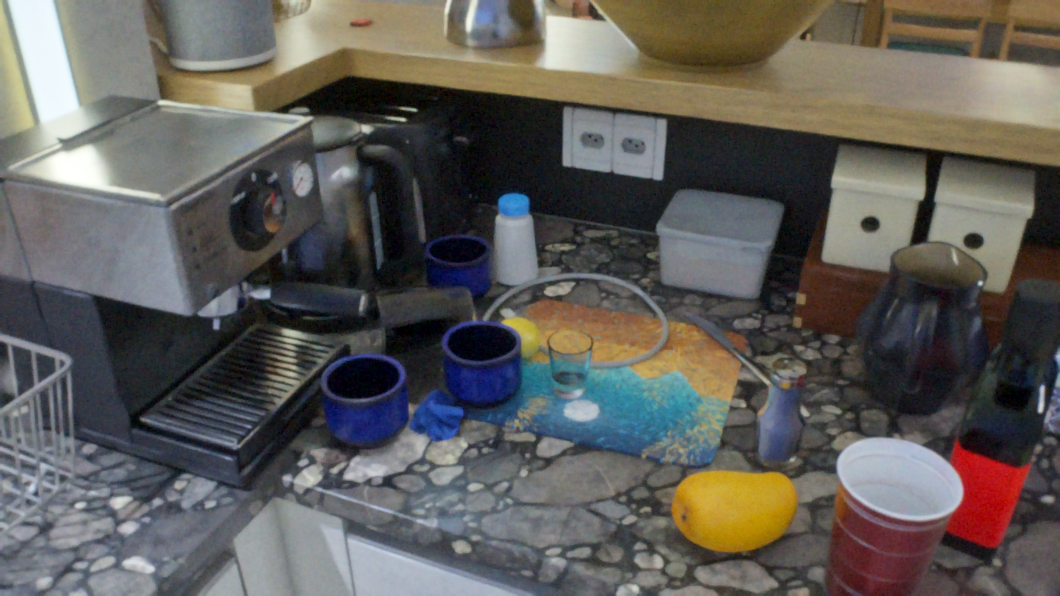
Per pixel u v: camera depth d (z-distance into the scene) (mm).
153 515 785
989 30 4640
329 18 1300
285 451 862
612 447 860
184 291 710
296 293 809
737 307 1096
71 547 750
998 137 894
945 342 845
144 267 712
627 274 1172
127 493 810
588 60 1083
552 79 1061
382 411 830
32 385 855
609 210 1290
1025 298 654
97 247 722
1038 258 1028
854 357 998
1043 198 1047
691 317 1053
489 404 893
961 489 633
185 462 820
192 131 816
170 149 775
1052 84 1002
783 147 1146
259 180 769
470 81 1105
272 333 962
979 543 720
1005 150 897
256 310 1097
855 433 880
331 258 1015
